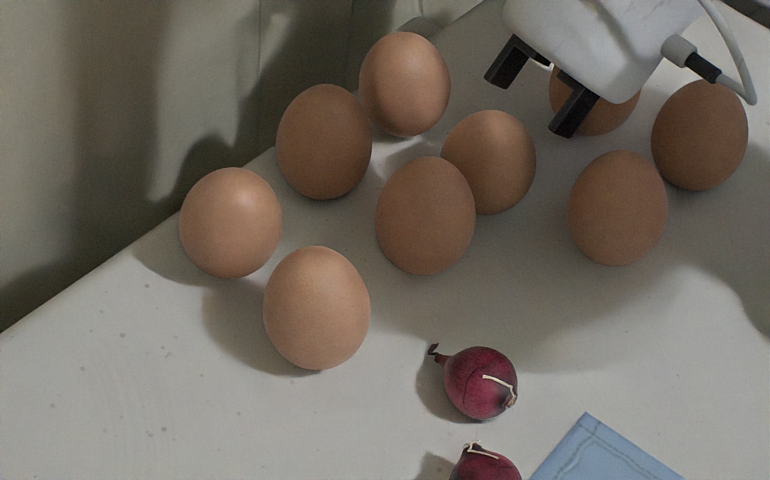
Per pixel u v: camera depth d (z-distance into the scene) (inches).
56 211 27.34
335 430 20.88
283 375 21.49
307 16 30.46
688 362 22.34
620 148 25.60
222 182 21.21
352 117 22.75
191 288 22.50
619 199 22.11
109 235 29.35
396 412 21.20
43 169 26.22
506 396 20.49
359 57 33.43
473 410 20.62
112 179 28.22
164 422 20.72
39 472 19.97
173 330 21.89
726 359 22.45
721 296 23.36
